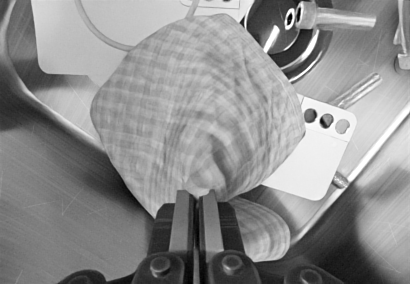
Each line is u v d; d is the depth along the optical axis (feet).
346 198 0.701
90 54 0.641
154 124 0.587
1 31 0.633
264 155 0.497
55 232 0.443
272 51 0.630
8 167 0.487
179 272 0.212
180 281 0.203
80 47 0.637
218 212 0.320
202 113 0.446
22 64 0.654
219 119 0.428
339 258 0.618
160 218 0.308
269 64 0.606
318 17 0.570
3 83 0.645
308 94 0.663
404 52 0.589
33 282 0.368
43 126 0.641
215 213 0.295
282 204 0.738
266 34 0.620
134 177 0.594
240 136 0.428
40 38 0.633
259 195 0.732
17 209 0.434
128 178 0.600
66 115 0.684
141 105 0.596
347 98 0.626
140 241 0.545
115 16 0.619
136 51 0.591
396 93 0.659
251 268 0.216
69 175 0.569
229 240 0.273
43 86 0.666
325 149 0.637
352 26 0.580
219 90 0.475
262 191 0.729
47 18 0.621
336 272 0.604
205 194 0.333
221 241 0.252
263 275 0.230
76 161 0.617
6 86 0.648
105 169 0.659
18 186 0.469
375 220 0.590
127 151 0.593
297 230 0.757
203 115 0.441
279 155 0.571
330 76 0.652
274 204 0.738
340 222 0.675
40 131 0.620
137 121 0.597
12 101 0.636
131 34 0.628
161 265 0.212
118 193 0.619
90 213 0.523
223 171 0.374
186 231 0.265
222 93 0.470
